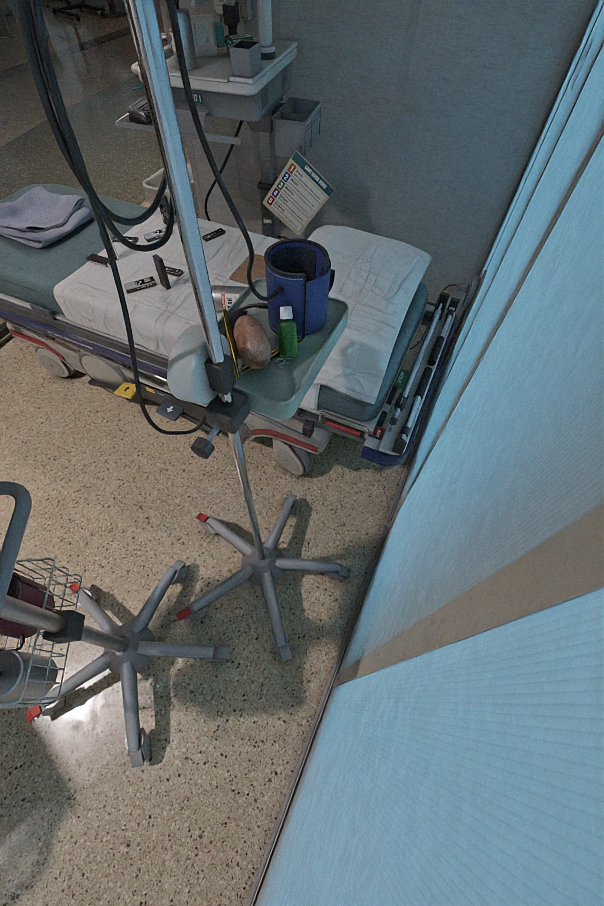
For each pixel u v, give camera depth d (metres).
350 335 1.103
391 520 1.589
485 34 1.425
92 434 1.854
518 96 1.514
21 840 1.099
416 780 0.269
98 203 0.347
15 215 1.588
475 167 1.747
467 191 1.830
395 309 1.166
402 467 1.787
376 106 1.724
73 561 1.530
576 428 0.237
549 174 0.841
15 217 1.586
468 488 0.463
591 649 0.149
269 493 1.704
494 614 0.243
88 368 1.769
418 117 1.693
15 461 1.767
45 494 1.682
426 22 1.463
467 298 1.742
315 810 0.646
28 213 1.624
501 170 1.715
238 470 0.837
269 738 1.239
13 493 0.604
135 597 1.462
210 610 1.443
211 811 1.142
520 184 1.737
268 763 1.205
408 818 0.257
